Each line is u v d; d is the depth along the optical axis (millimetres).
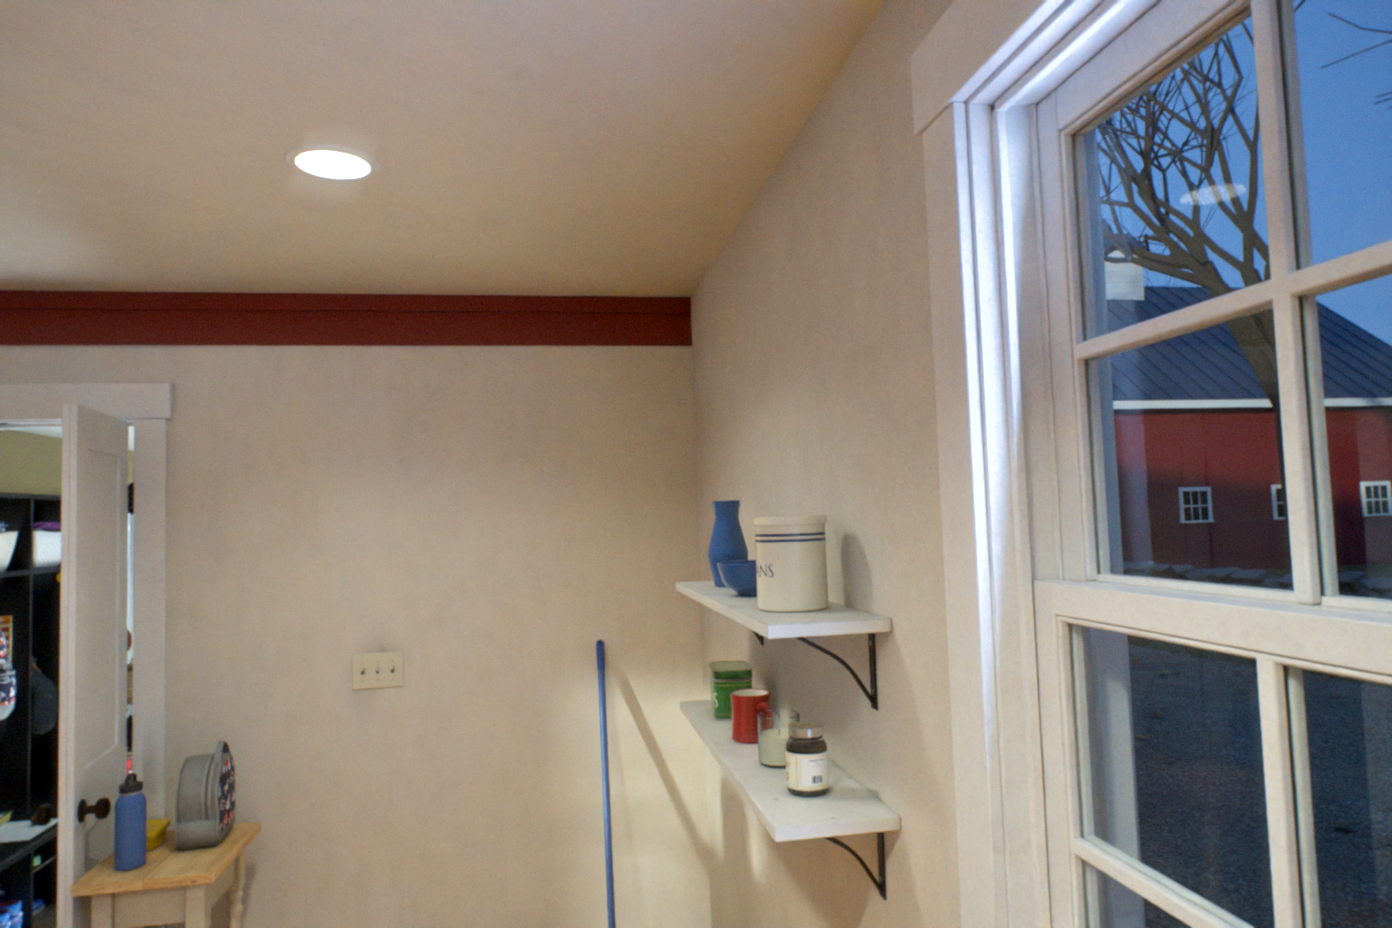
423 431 2977
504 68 1523
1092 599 951
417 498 2960
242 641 2839
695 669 3082
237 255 2508
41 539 4706
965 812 1115
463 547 2975
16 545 4576
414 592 2939
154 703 2768
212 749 2804
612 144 1847
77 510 2376
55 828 4266
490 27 1395
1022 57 993
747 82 1600
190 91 1566
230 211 2161
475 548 2981
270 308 2907
